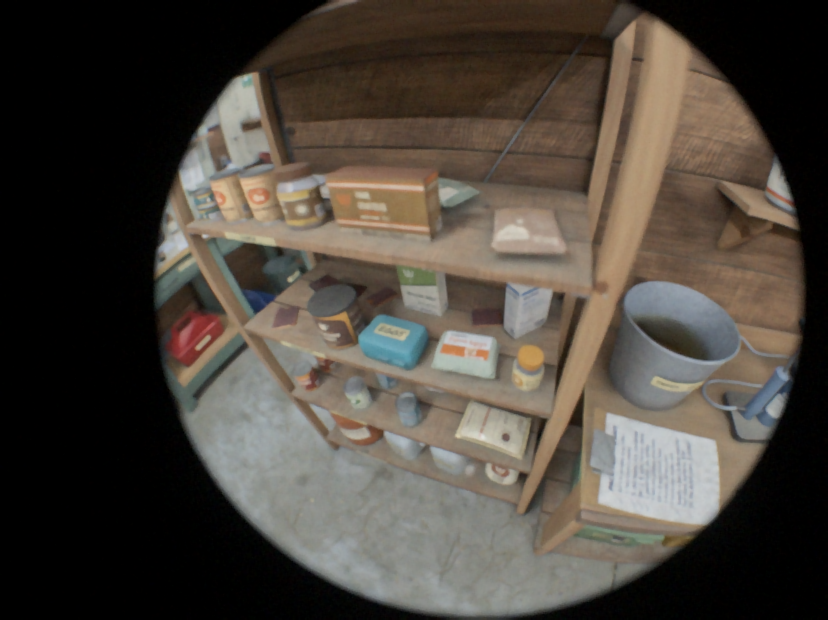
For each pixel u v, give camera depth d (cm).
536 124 65.2
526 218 47.7
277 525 108.8
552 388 67.4
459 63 61.2
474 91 64.3
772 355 78.4
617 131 57.8
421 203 45.8
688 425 64.2
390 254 46.9
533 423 98.8
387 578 97.8
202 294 191.0
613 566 99.6
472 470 121.6
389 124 74.3
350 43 57.1
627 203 31.7
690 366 52.5
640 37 48.5
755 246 65.6
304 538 106.6
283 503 117.9
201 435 138.0
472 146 72.5
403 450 117.0
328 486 126.9
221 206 56.2
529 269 43.3
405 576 99.2
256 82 70.3
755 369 75.8
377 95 70.2
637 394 66.1
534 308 76.4
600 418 66.9
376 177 44.8
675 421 65.4
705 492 50.9
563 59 55.5
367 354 73.1
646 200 30.9
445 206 57.5
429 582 97.8
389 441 119.4
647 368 59.6
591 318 43.1
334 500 122.0
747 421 60.5
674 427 64.1
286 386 103.9
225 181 53.2
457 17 39.8
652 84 24.1
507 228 46.1
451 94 65.9
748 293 73.6
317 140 82.6
